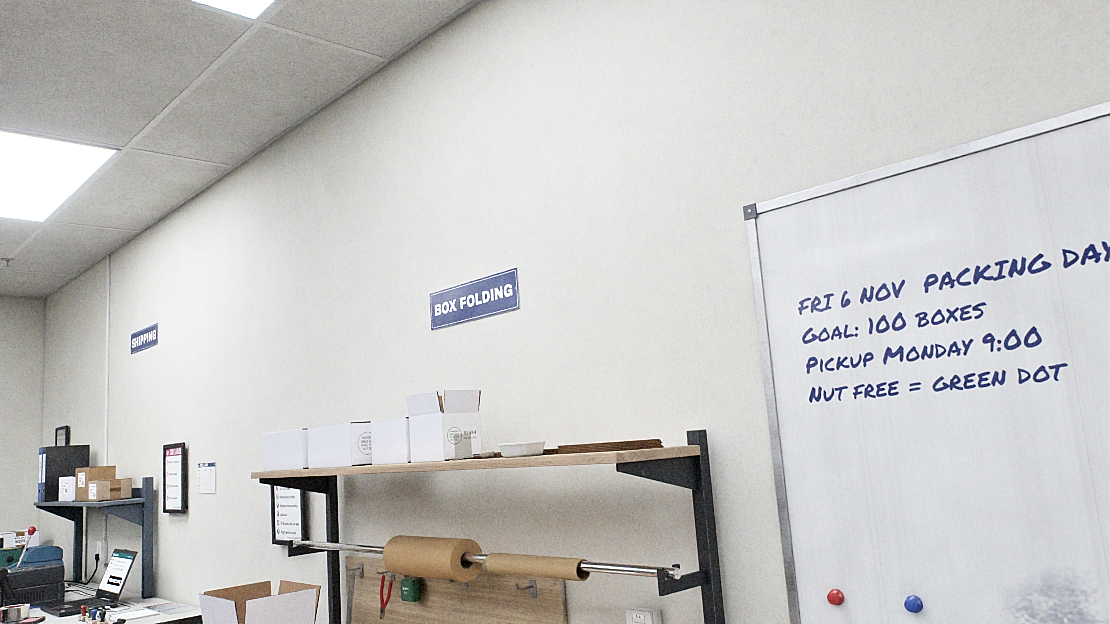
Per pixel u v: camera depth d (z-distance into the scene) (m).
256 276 3.405
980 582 1.329
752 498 1.659
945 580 1.368
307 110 3.081
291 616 2.297
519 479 2.166
